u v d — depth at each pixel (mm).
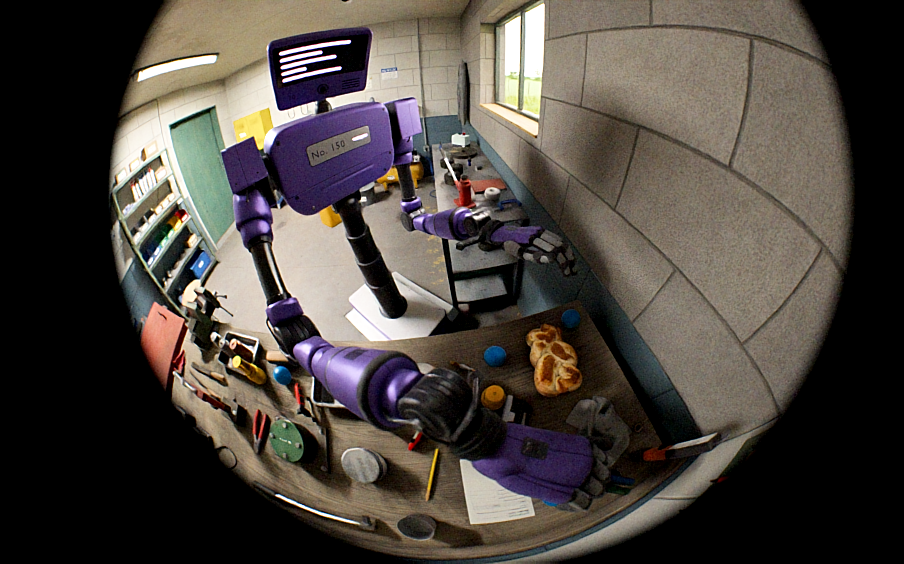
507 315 1522
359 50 536
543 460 143
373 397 195
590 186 668
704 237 290
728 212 234
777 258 119
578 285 775
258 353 361
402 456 253
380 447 262
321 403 304
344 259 1951
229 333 348
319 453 177
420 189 3233
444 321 1260
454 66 2847
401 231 2384
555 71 743
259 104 2164
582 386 422
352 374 218
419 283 1777
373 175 836
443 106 3114
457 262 1372
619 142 514
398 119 858
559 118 786
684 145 323
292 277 1636
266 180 478
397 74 2703
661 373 334
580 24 533
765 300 126
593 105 587
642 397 368
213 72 1127
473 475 226
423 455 266
